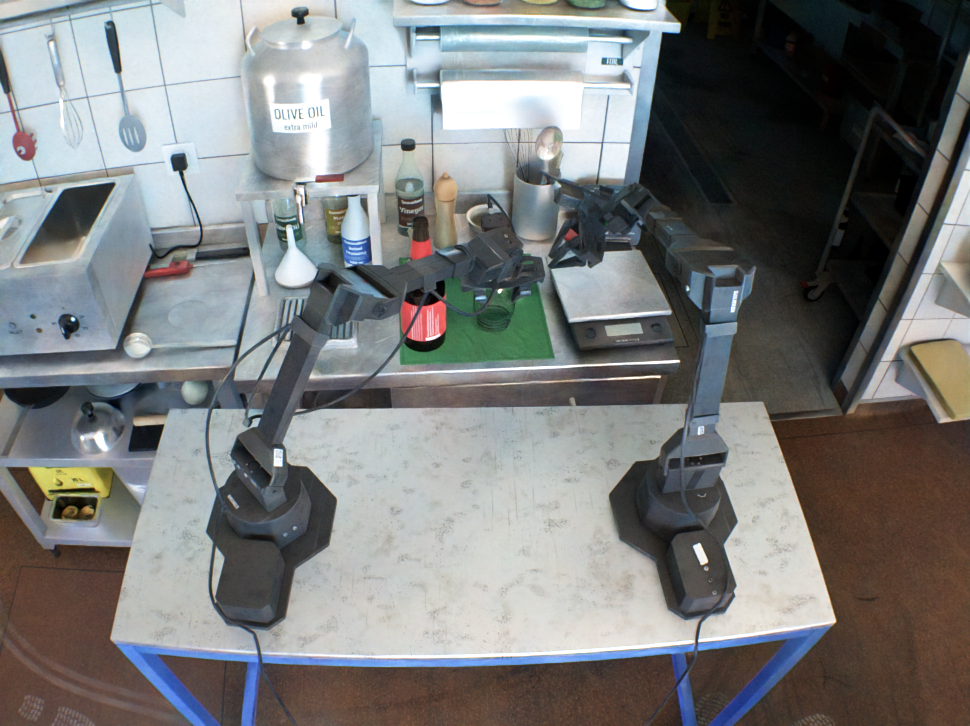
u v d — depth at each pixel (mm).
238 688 1781
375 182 1373
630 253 1597
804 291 2954
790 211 3510
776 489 1200
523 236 1696
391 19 1427
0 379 1420
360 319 970
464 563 1097
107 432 1685
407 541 1122
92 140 1531
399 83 1536
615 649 999
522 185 1607
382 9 1409
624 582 1076
